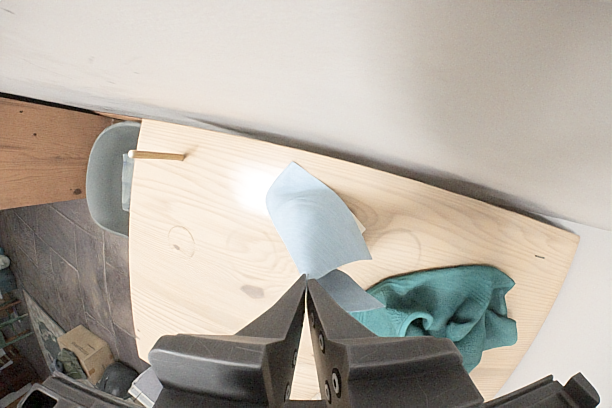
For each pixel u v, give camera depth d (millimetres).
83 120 774
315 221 175
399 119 116
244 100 164
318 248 142
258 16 50
